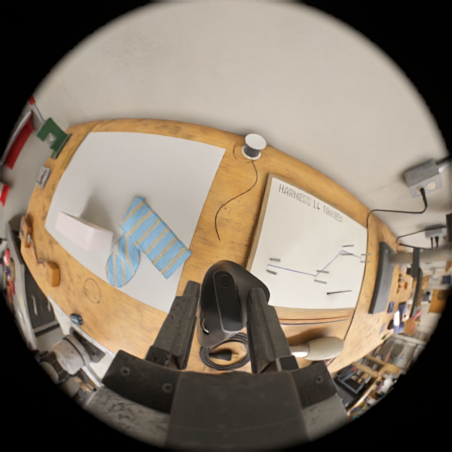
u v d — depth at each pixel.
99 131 0.260
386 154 0.140
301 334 0.230
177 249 0.233
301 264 0.249
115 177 0.242
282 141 0.281
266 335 0.061
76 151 0.235
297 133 0.240
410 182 0.113
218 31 0.064
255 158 0.291
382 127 0.101
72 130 0.246
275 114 0.215
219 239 0.248
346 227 0.285
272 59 0.102
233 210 0.263
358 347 0.231
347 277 0.260
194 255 0.239
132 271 0.211
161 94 0.206
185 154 0.272
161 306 0.211
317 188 0.305
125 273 0.210
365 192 0.289
